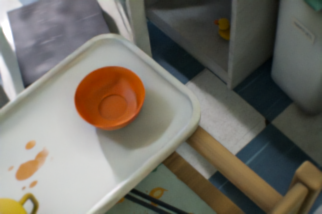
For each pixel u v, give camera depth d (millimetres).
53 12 1613
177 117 795
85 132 794
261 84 1710
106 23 1572
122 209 922
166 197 927
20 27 1593
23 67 1511
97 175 756
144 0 1777
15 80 1614
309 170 590
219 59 1667
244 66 1651
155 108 807
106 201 722
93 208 721
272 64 1666
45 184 755
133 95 809
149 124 793
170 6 1799
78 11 1606
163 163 981
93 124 754
